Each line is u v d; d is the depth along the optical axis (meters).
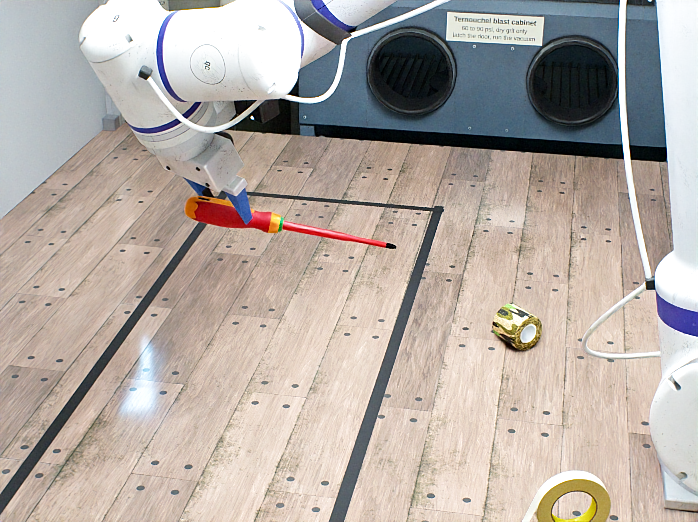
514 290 1.894
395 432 1.526
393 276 1.934
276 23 1.275
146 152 2.437
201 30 1.278
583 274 1.950
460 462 1.468
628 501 1.401
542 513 1.315
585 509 1.386
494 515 1.374
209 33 1.272
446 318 1.806
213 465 1.455
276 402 1.586
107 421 1.540
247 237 2.064
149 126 1.379
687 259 1.134
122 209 2.168
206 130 1.327
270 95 1.283
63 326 1.768
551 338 1.754
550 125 2.603
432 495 1.407
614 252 2.028
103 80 1.344
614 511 1.384
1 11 2.053
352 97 2.651
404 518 1.367
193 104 1.383
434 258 1.998
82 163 2.376
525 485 1.427
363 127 2.676
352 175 2.336
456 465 1.462
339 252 2.014
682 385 1.141
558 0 2.503
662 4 1.064
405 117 2.650
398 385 1.629
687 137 1.083
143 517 1.362
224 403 1.582
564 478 1.304
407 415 1.562
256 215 1.542
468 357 1.701
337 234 1.560
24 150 2.190
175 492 1.405
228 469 1.448
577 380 1.647
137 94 1.341
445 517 1.369
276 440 1.506
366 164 2.392
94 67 1.332
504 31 2.535
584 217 2.163
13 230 2.078
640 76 2.527
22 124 2.172
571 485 1.303
